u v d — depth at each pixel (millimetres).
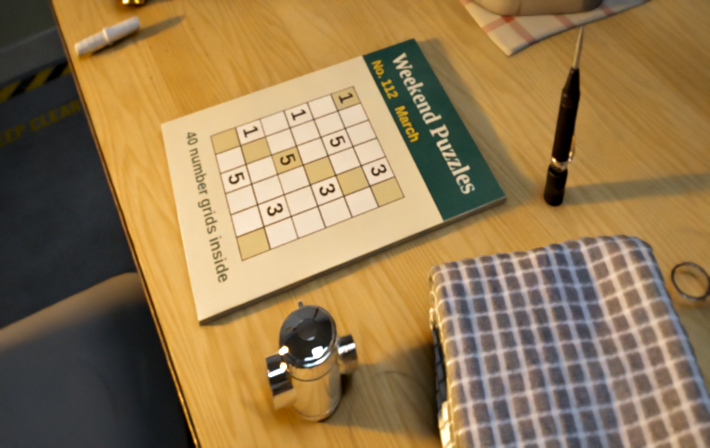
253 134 617
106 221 1631
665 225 537
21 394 818
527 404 382
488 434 375
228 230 553
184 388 479
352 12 724
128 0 738
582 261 434
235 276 526
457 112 618
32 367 839
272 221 556
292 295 520
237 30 718
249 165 595
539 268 430
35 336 865
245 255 538
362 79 652
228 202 571
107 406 803
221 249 542
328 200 566
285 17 726
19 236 1620
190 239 550
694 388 370
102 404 804
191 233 554
